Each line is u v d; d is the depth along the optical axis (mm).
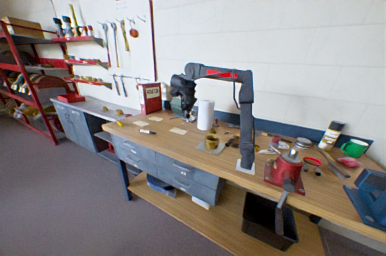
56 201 1414
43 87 2180
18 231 1151
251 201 1209
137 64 1551
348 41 781
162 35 1307
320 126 981
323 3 774
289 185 508
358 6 723
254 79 1072
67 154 2129
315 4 790
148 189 1379
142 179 1495
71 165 1911
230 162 734
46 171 1782
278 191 573
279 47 933
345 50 798
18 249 1043
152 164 984
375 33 727
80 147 2322
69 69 2234
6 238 1102
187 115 814
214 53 1143
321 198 553
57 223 1225
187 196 1331
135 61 1549
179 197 1315
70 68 2241
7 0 2490
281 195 569
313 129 990
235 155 798
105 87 1990
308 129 1005
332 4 761
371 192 532
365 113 851
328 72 864
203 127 1092
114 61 1709
